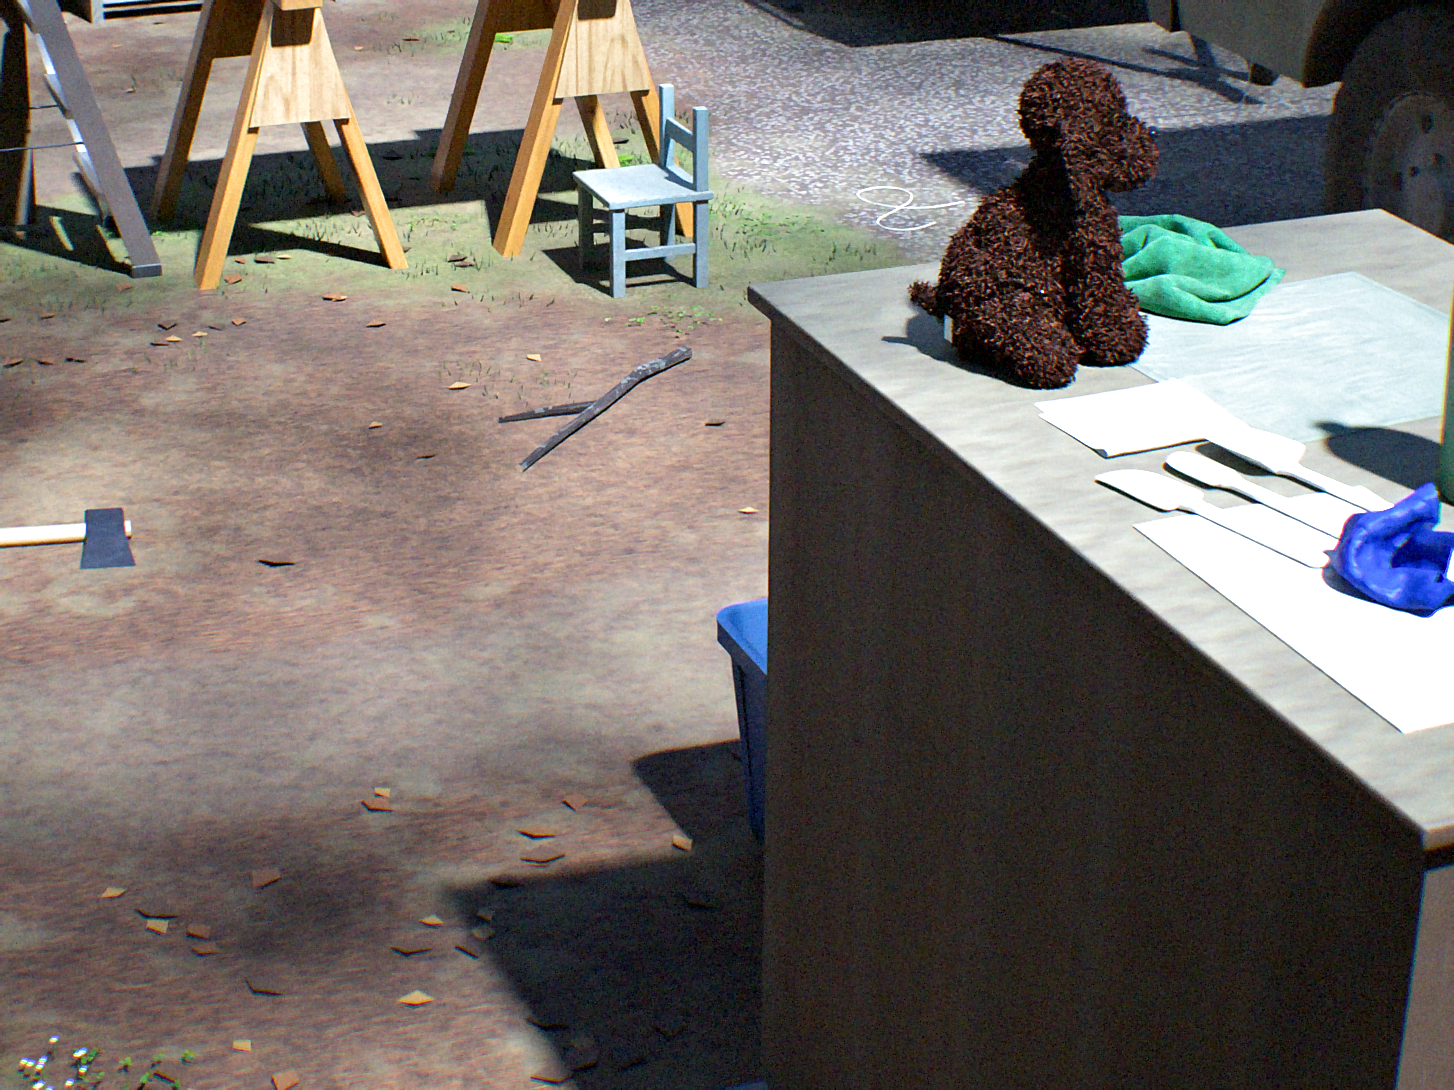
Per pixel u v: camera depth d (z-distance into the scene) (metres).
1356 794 1.975
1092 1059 2.461
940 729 2.727
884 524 2.814
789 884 3.163
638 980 3.680
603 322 6.211
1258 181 7.170
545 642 4.681
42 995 3.640
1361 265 3.086
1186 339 2.865
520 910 3.858
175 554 5.038
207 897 3.893
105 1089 3.431
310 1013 3.607
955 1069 2.757
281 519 5.188
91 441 5.566
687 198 6.350
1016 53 8.485
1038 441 2.609
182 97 6.961
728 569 4.952
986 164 7.349
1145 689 2.317
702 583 4.897
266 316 6.277
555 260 6.633
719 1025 3.571
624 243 6.340
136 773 4.246
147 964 3.720
